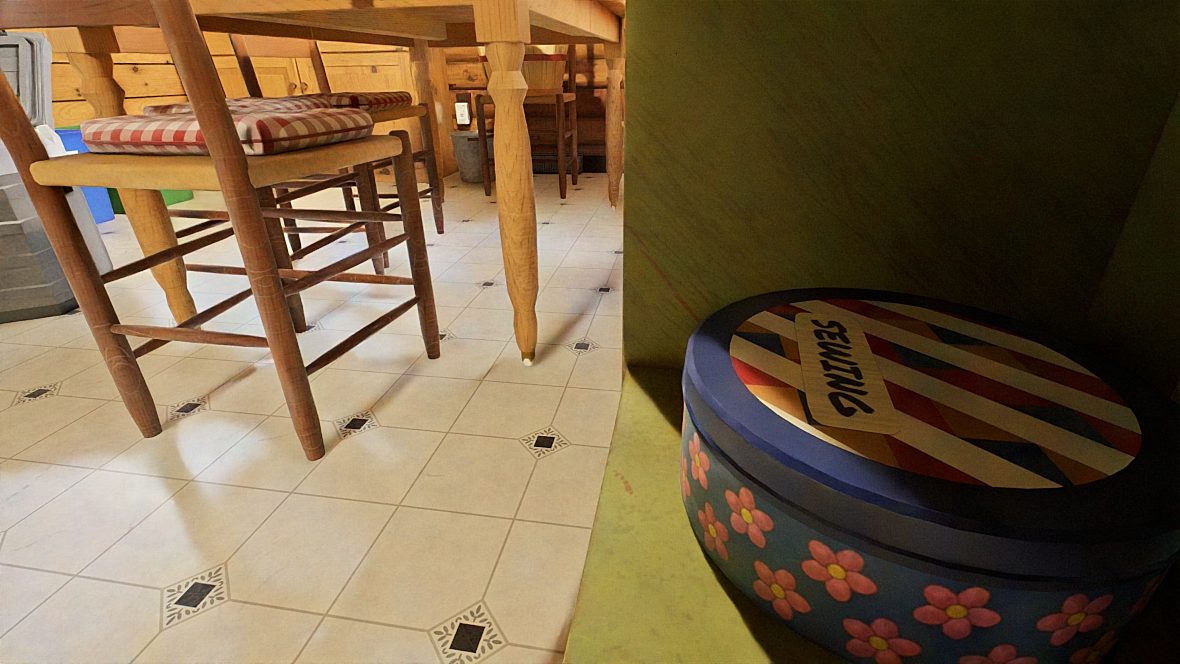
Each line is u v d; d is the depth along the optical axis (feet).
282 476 2.635
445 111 9.966
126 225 7.161
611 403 3.171
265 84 9.168
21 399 3.303
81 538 2.298
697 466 0.768
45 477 2.653
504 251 3.161
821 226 1.087
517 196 2.985
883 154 1.013
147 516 2.408
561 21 3.609
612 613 0.705
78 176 2.274
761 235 1.115
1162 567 0.545
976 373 0.752
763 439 0.623
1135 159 0.950
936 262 1.080
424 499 2.479
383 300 4.663
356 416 3.088
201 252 6.013
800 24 0.948
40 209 2.378
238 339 2.510
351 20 4.792
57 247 2.453
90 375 3.558
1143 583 0.541
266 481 2.604
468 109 10.109
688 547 0.800
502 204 3.023
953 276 1.086
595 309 4.423
